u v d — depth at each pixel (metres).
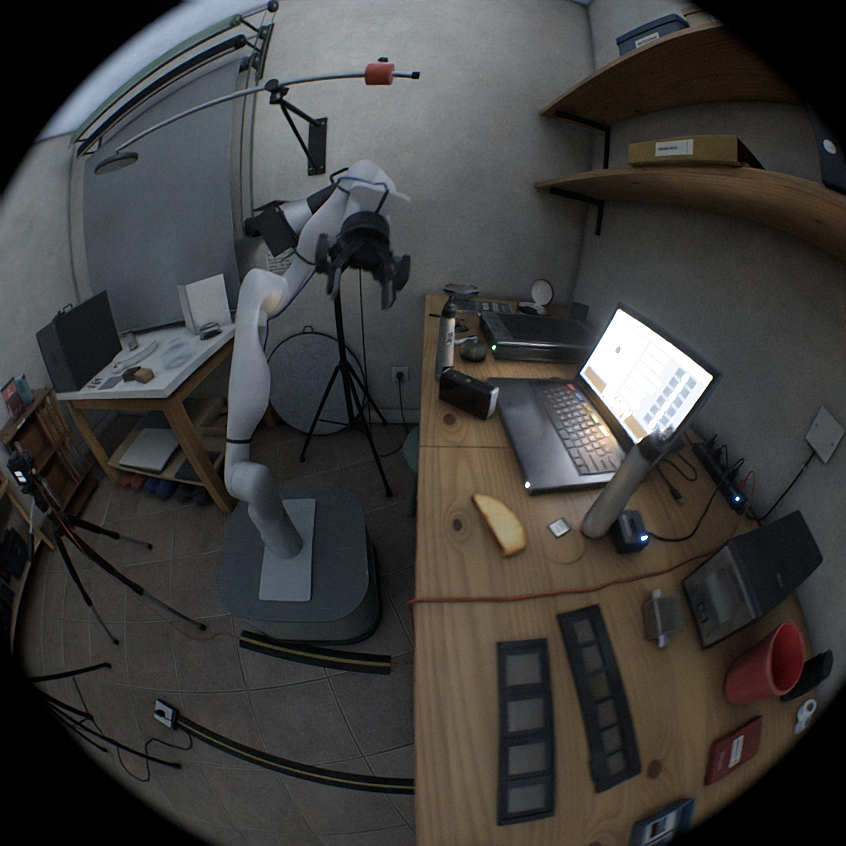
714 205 0.353
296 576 0.694
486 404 0.559
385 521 1.218
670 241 0.612
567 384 0.679
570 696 0.205
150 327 1.129
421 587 0.321
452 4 0.364
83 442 1.202
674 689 0.175
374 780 0.395
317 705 0.595
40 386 0.732
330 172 0.947
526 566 0.344
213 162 0.715
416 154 0.925
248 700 0.543
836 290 0.137
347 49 0.541
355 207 0.373
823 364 0.209
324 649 0.763
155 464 1.046
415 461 0.875
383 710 0.616
